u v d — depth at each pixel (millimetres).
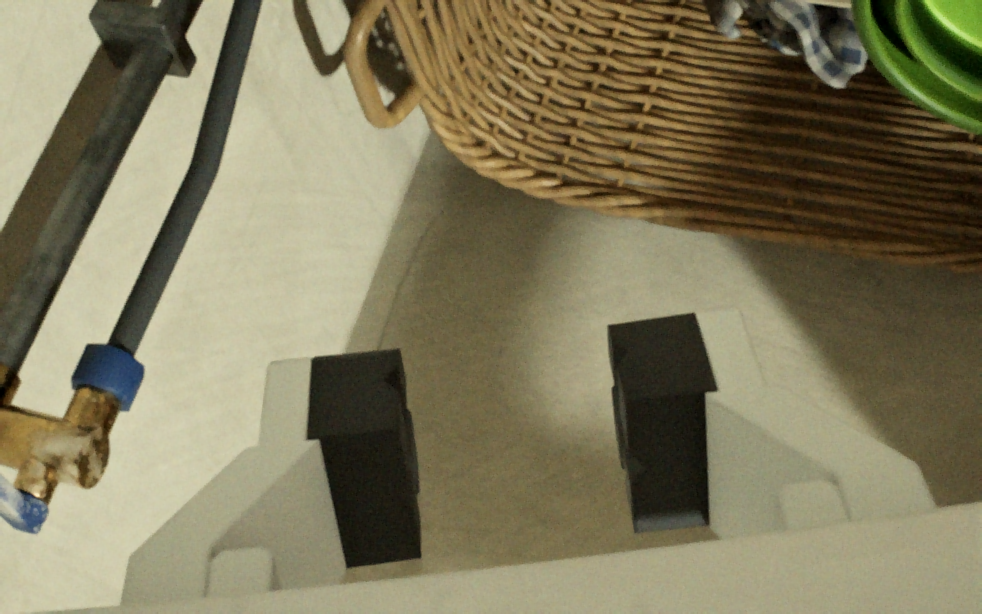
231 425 1074
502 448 1178
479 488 1163
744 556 124
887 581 119
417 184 1330
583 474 1154
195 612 125
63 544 884
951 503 1088
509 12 1174
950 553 120
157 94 913
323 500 160
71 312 859
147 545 144
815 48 1031
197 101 960
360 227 1242
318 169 1148
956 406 1129
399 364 170
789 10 1023
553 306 1240
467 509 1155
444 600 123
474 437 1188
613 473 1151
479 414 1198
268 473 153
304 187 1130
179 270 971
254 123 1039
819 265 1217
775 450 149
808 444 147
